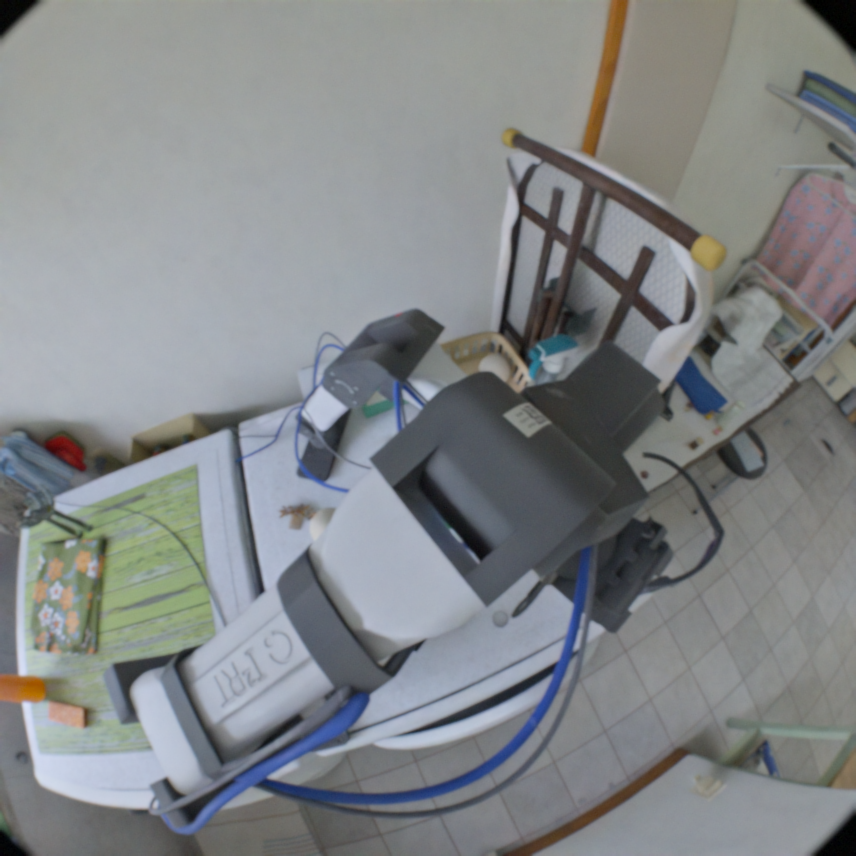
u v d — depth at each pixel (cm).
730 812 50.1
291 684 10.7
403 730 45.8
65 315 48.7
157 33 23.8
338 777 103.1
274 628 11.4
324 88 40.6
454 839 88.7
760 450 126.4
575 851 71.2
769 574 135.7
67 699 41.4
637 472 91.3
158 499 65.7
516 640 52.6
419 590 10.5
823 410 192.6
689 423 99.8
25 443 57.7
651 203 32.4
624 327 51.2
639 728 107.5
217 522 63.4
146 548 59.8
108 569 56.9
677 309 40.0
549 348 52.1
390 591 10.8
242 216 52.4
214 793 11.1
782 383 108.9
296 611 11.2
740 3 28.8
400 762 107.0
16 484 61.0
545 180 52.6
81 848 34.7
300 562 12.0
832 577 127.7
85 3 13.7
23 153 25.3
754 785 53.6
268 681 10.7
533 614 54.7
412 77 43.1
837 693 91.5
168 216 46.4
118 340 58.7
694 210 89.8
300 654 10.8
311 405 55.1
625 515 13.6
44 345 50.1
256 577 60.8
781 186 89.8
